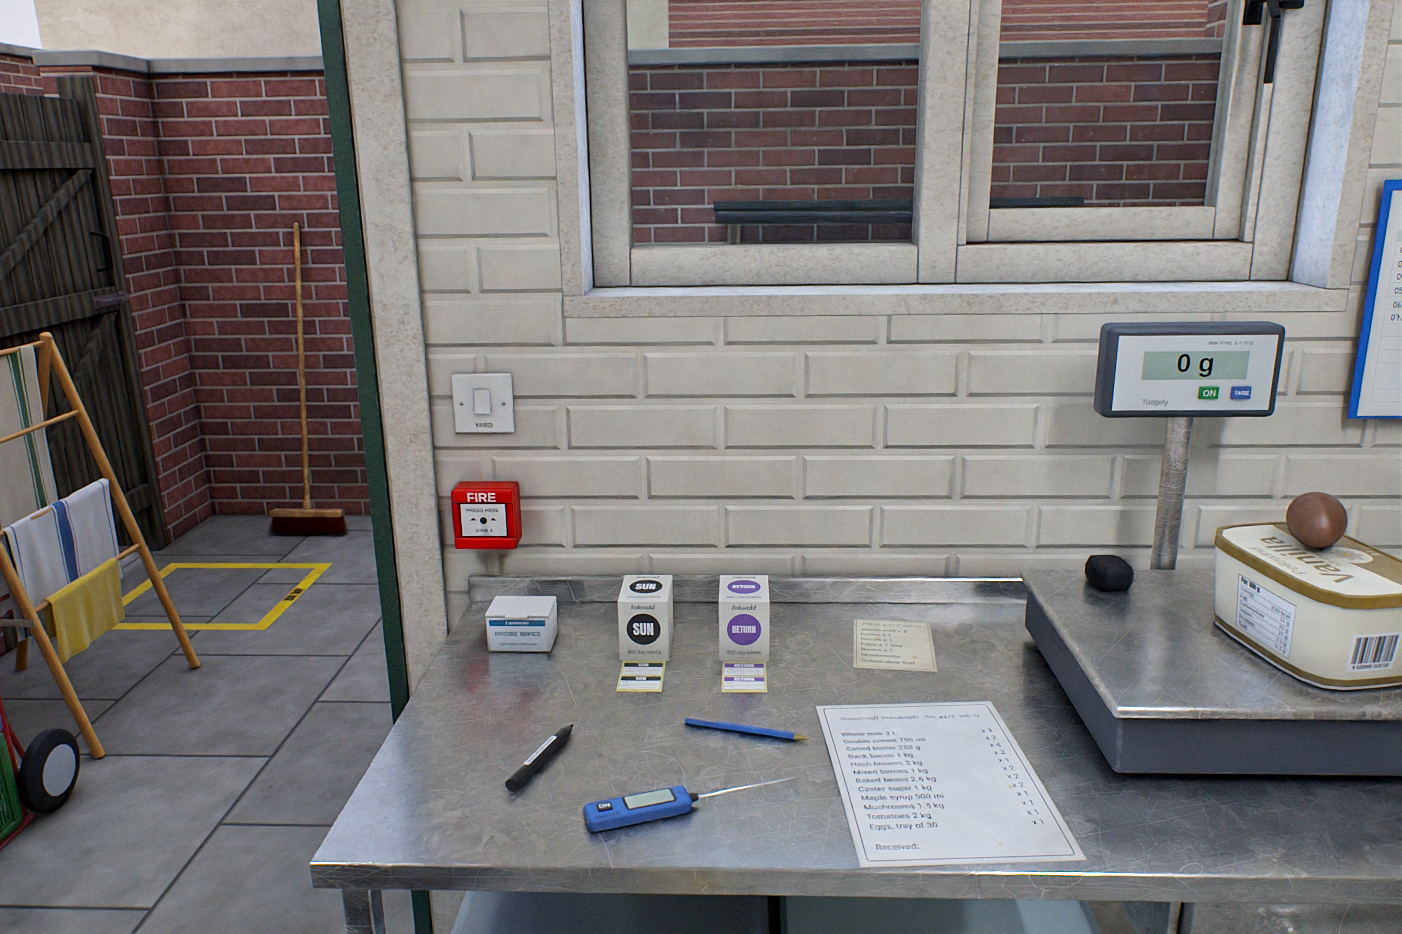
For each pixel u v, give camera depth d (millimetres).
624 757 1147
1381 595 1034
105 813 2585
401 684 1619
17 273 3538
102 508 3101
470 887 981
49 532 2873
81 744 2898
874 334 1443
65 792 2616
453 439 1510
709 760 1139
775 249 1515
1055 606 1286
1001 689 1281
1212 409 1337
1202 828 1012
